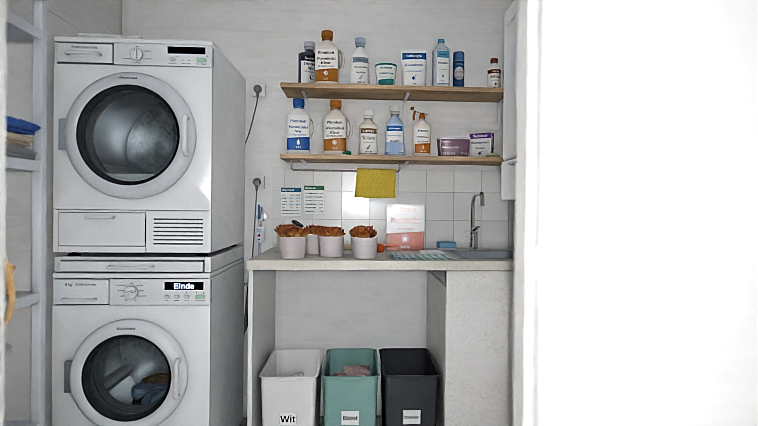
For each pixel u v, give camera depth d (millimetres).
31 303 1380
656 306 756
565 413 739
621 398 754
